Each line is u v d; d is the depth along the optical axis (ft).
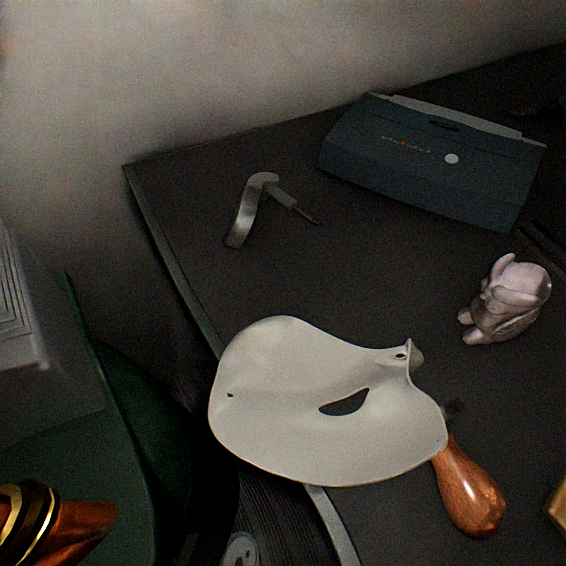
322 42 1.884
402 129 1.650
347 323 1.189
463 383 1.035
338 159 1.615
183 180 1.602
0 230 0.929
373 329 1.176
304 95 2.008
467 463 0.771
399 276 1.326
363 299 1.256
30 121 1.454
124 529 0.793
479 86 2.174
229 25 1.636
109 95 1.559
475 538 0.729
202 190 1.570
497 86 2.182
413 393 0.850
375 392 0.887
